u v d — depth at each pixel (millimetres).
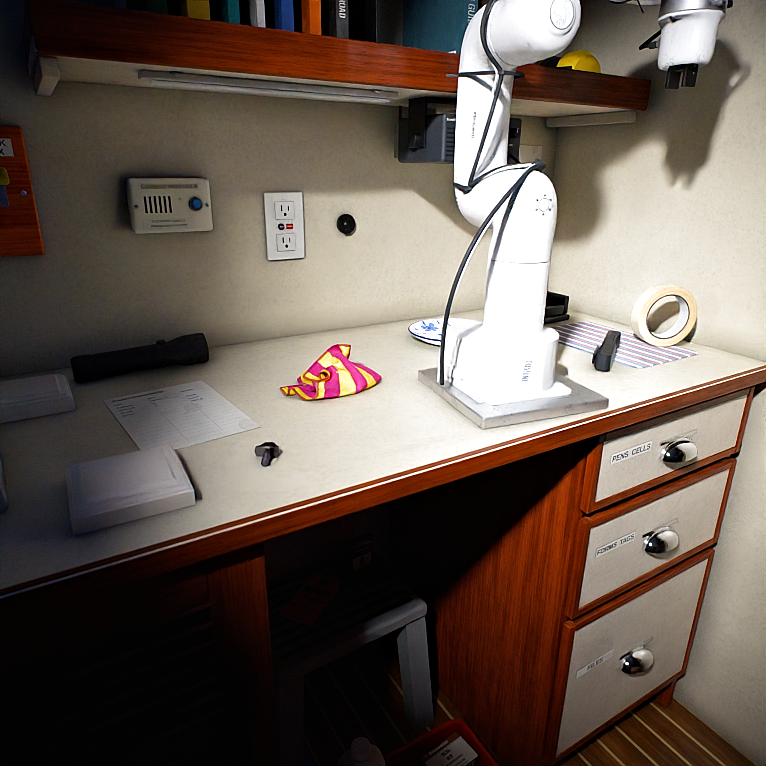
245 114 927
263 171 969
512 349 721
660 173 1087
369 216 1096
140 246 905
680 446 883
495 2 687
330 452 642
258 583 561
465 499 1070
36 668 471
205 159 916
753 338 992
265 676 600
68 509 530
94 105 820
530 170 693
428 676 1155
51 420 713
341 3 756
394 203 1115
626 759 1125
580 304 1300
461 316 1241
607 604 946
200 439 667
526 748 1036
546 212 699
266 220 989
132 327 934
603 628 956
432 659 1285
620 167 1156
